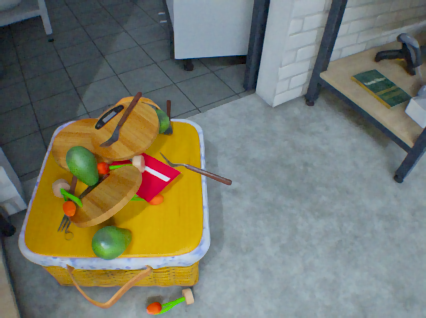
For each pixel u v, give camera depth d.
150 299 0.821
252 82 1.407
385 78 1.260
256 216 1.014
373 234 0.985
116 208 0.615
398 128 1.067
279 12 1.118
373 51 1.434
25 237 0.661
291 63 1.253
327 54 1.210
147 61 1.572
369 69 1.317
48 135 1.199
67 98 1.354
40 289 0.809
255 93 1.441
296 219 1.013
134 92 1.400
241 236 0.964
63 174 0.785
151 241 0.680
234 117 1.323
